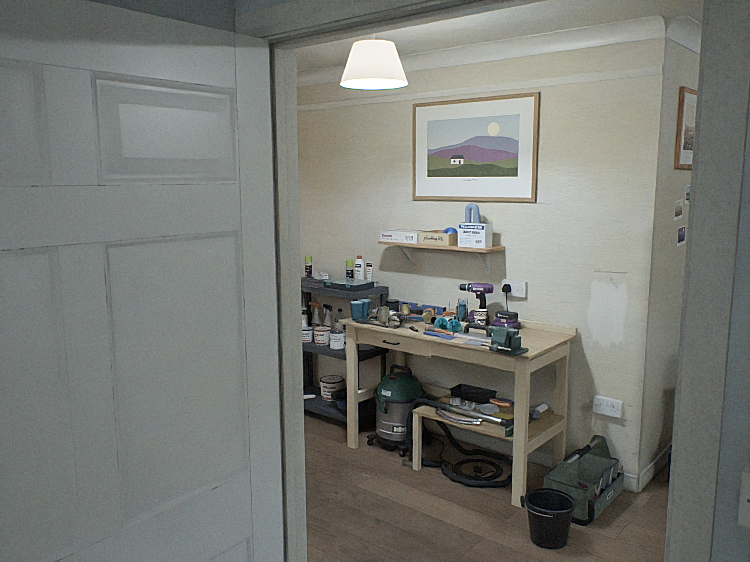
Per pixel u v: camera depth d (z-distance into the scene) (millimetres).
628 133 3286
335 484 3597
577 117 3446
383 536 3074
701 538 1034
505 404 3732
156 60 1323
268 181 1591
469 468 3787
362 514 3275
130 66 1280
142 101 1313
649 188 3253
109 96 1258
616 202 3368
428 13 1304
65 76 1183
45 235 1181
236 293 1557
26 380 1182
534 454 3847
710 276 978
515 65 3638
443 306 4161
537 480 3634
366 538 3057
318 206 4780
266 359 1642
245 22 1583
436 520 3215
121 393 1341
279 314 1716
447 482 3615
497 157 3762
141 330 1358
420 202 4177
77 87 1202
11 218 1132
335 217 4682
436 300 4191
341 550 2960
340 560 2883
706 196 969
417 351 3669
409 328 3741
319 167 4724
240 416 1603
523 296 3744
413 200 4211
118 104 1272
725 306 970
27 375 1183
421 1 1258
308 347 4500
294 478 1807
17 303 1157
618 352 3458
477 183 3870
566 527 2950
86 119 1221
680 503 1051
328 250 4769
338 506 3356
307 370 5081
